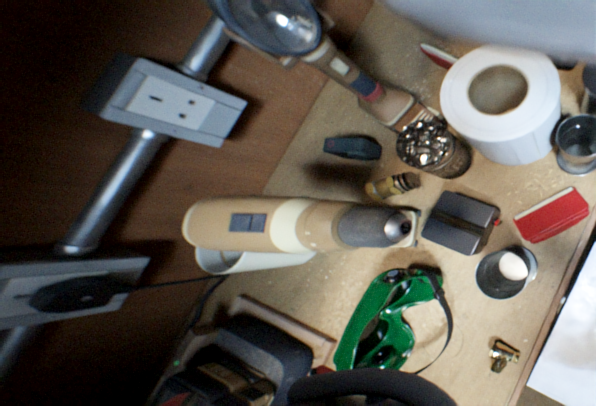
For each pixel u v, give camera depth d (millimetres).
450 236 339
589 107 345
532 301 348
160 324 376
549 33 51
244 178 397
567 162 340
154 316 366
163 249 347
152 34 273
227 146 364
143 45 271
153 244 336
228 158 370
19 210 246
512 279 355
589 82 300
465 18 52
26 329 261
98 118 264
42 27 222
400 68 438
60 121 247
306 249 203
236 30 186
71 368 316
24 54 220
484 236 347
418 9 53
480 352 345
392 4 56
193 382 293
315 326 378
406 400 67
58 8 225
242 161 386
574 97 391
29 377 290
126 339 350
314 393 67
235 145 371
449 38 436
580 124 317
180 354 330
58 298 248
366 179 409
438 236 341
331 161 422
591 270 474
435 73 428
